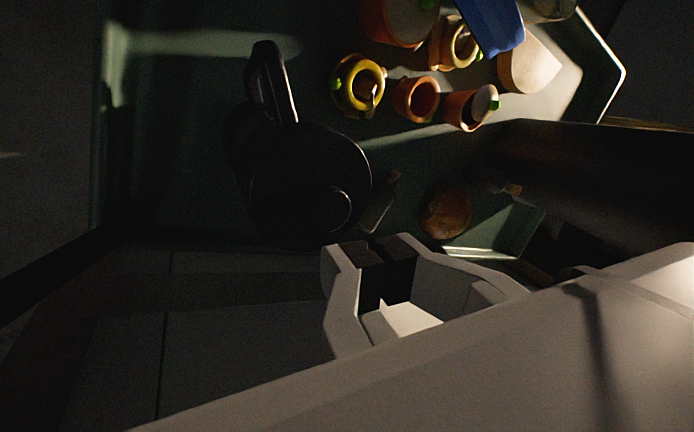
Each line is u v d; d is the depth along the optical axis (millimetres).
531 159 444
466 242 616
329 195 159
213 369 260
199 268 383
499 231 662
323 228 167
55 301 268
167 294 320
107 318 273
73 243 215
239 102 296
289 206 178
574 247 1396
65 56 750
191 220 324
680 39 1472
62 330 246
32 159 804
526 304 56
